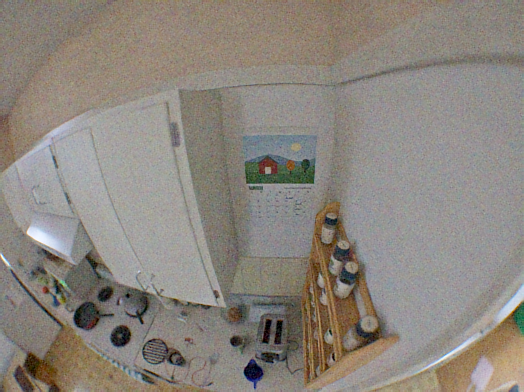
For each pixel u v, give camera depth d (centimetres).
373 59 24.3
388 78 23.6
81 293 98.2
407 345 16.0
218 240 61.5
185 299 66.5
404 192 23.9
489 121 6.9
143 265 59.3
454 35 6.3
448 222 14.1
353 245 45.1
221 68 55.0
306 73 51.9
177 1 41.1
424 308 15.4
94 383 79.1
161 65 54.8
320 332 42.4
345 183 52.8
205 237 50.2
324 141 63.8
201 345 85.5
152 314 101.4
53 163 43.4
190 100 38.4
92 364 98.8
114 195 45.5
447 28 6.6
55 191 49.7
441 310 12.2
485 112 7.2
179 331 92.7
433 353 10.4
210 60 53.7
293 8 41.7
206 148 50.5
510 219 5.4
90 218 52.4
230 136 66.7
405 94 20.2
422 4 8.5
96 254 119.3
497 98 5.1
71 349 102.2
